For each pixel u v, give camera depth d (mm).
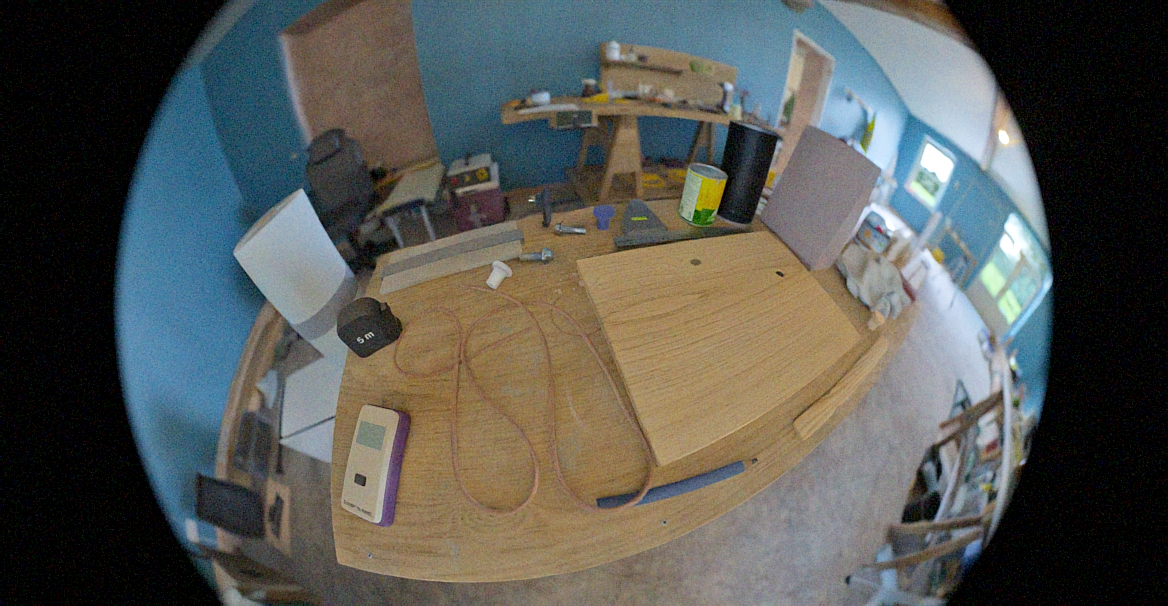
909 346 1046
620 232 441
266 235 180
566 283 362
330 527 522
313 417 481
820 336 275
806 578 403
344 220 1134
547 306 331
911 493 399
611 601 514
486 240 410
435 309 328
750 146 348
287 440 425
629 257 374
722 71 1517
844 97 1683
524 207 2071
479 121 1577
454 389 253
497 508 183
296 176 1164
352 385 250
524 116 1068
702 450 215
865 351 266
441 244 414
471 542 158
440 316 325
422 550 143
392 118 1522
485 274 376
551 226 455
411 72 1296
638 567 603
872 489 555
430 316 325
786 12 955
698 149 2029
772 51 1359
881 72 1148
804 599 330
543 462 214
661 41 1344
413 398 248
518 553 156
